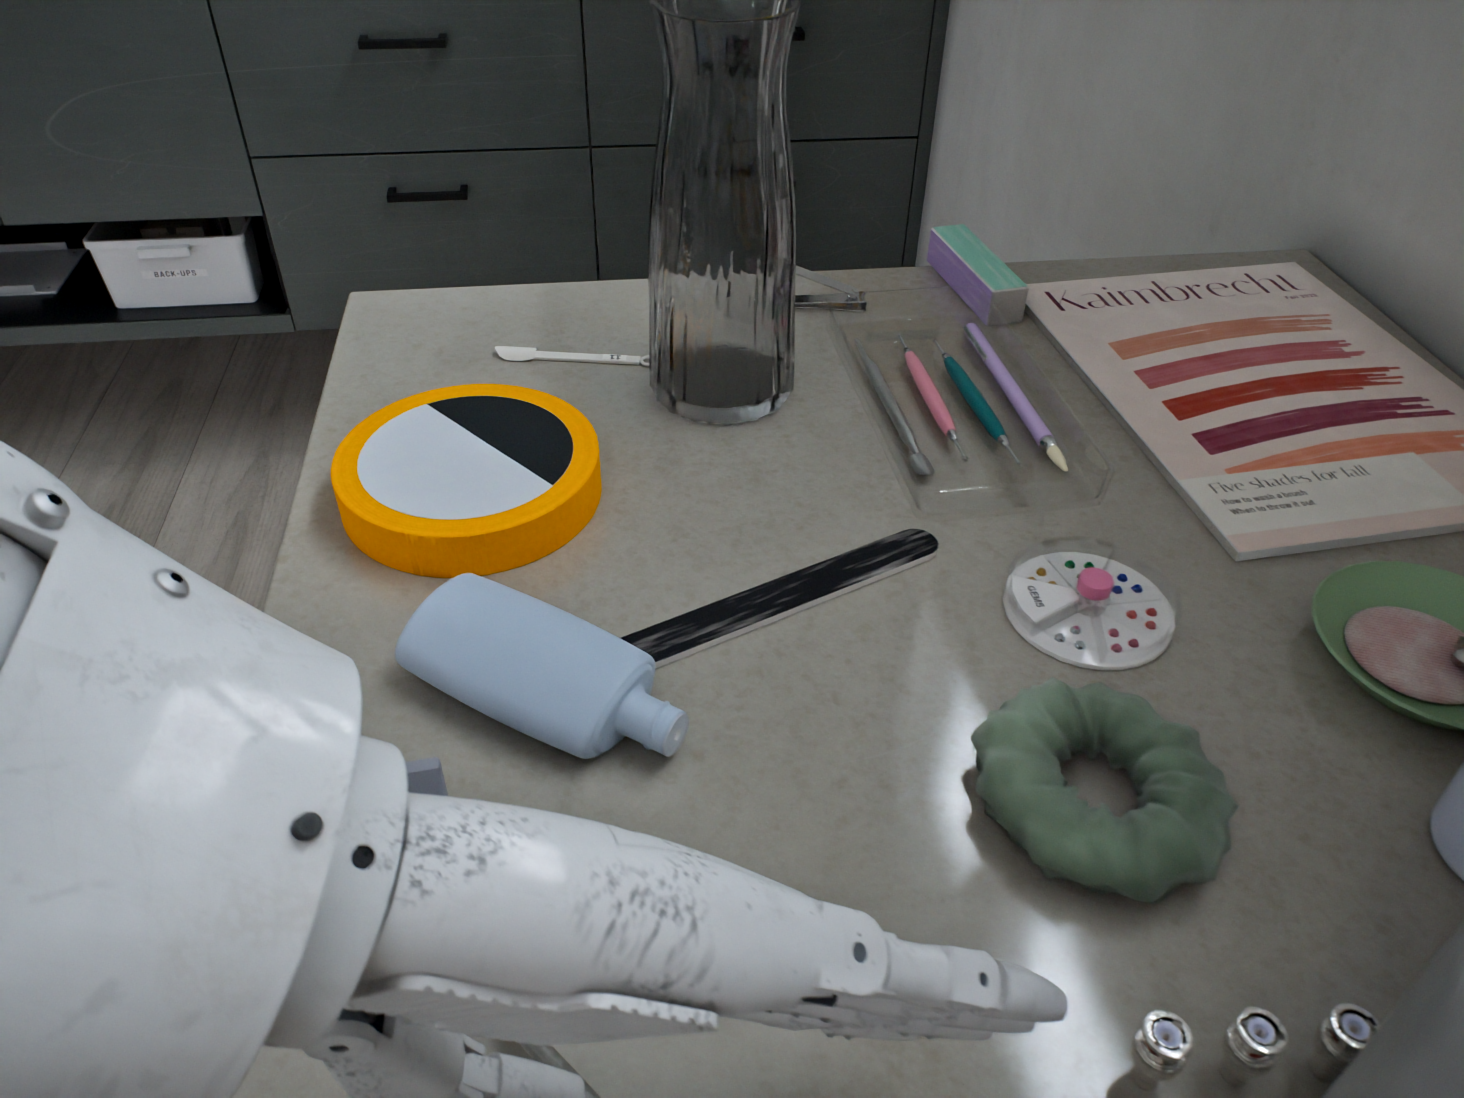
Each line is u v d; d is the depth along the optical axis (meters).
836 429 0.597
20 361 2.048
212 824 0.163
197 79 1.417
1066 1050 0.340
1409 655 0.463
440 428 0.548
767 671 0.459
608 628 0.477
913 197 1.654
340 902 0.177
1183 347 0.660
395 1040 0.249
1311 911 0.378
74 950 0.148
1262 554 0.519
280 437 1.878
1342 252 0.752
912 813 0.406
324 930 0.176
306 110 1.459
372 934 0.179
